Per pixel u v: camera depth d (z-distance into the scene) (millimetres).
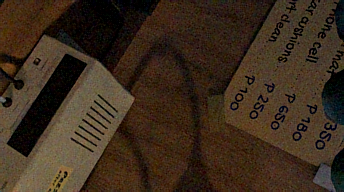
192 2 581
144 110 540
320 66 491
